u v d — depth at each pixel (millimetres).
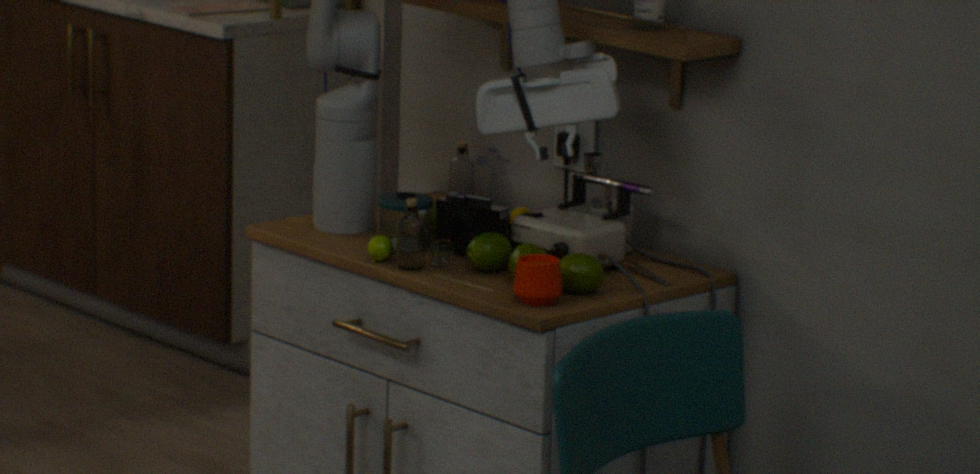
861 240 3620
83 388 5768
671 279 3741
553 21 3648
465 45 4151
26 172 6335
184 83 5817
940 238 3519
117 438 5448
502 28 4074
